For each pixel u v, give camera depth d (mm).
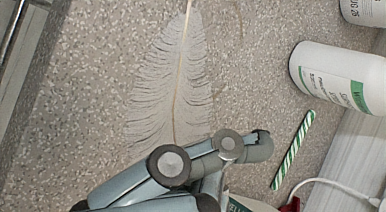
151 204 180
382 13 506
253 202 529
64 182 353
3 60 392
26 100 328
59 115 331
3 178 324
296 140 570
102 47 338
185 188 261
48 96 320
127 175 191
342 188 631
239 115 481
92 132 356
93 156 365
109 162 378
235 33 435
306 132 573
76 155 353
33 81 326
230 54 440
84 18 320
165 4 365
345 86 455
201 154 207
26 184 331
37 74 324
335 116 636
